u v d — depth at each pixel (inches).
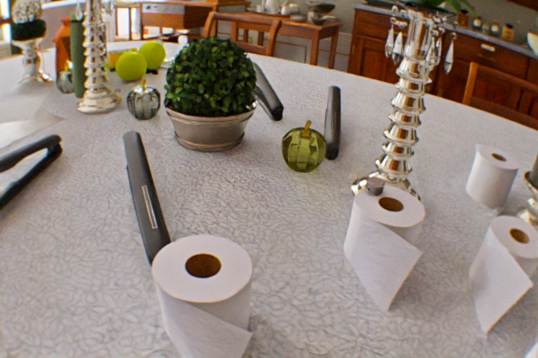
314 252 19.30
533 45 72.47
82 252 17.42
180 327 12.20
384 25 86.56
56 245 17.53
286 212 22.22
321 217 22.05
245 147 29.24
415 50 18.96
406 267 15.84
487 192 24.14
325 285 17.27
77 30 32.85
